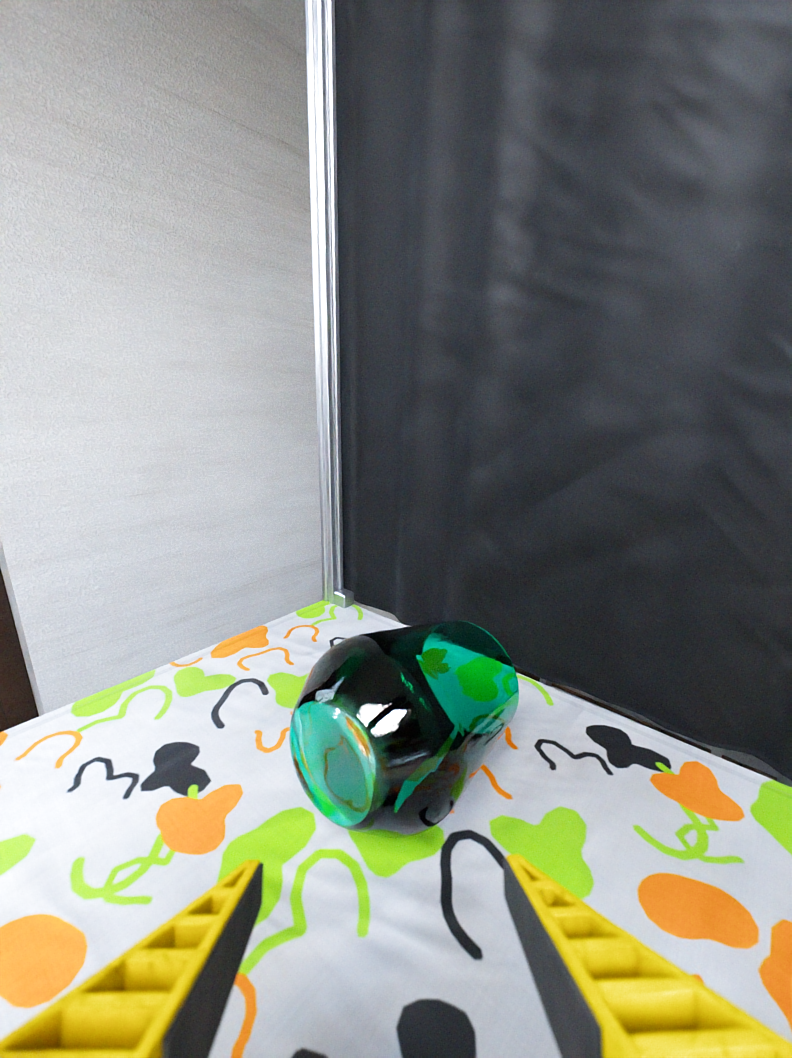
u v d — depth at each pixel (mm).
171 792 293
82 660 957
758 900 234
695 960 208
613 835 269
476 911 228
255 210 1031
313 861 251
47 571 877
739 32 252
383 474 503
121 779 302
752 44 251
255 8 939
